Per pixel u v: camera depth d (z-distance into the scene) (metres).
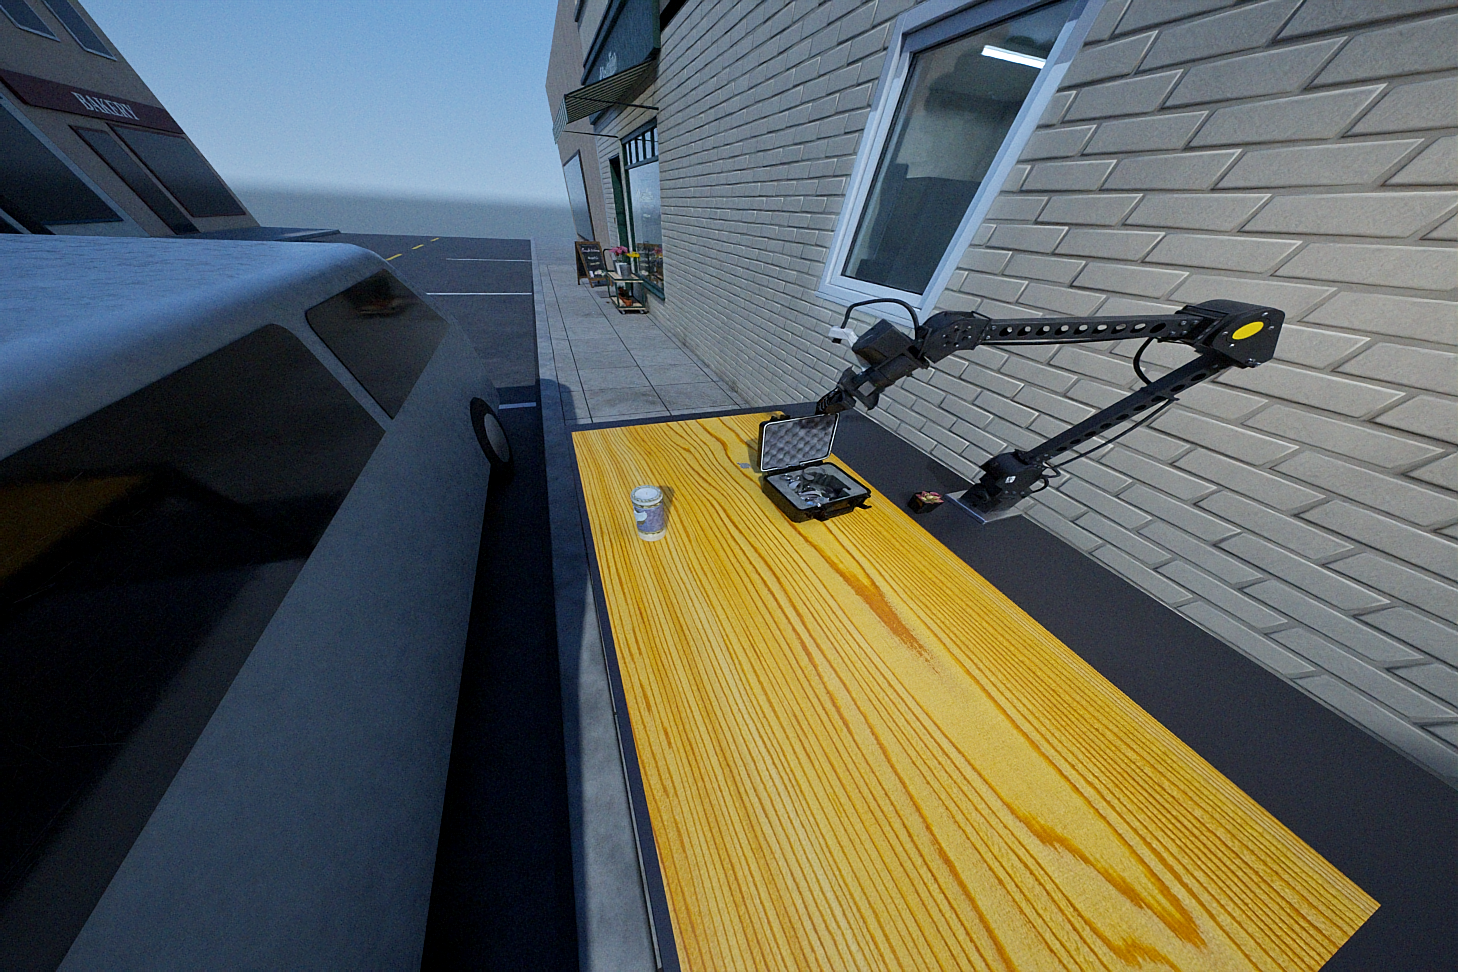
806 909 0.379
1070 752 0.506
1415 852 0.440
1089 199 0.884
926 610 0.681
